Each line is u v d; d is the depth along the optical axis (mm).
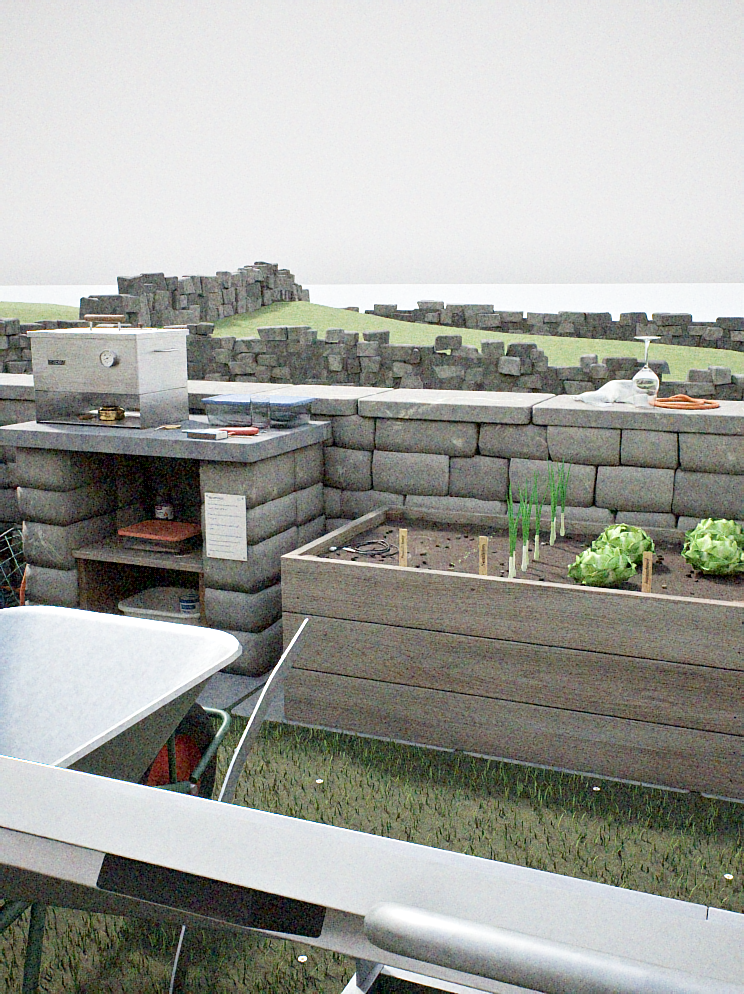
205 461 3382
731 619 2555
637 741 2701
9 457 4371
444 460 3624
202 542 3777
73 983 1949
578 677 2733
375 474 3735
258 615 3410
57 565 3690
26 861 893
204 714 2399
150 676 2063
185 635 2101
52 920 2142
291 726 3072
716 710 2608
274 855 503
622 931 441
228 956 2007
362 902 480
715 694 2602
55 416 3805
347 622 2972
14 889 963
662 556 3162
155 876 657
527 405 3493
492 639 2810
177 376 3723
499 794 2659
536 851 2393
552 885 457
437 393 3879
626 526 3071
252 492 3329
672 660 2629
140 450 3392
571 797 2642
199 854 515
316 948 2048
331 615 2988
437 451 3629
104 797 545
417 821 2520
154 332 3568
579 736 2761
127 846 529
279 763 2836
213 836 517
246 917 628
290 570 3015
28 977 1658
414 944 391
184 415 3782
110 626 2168
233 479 3341
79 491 3701
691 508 3329
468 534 3433
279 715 3145
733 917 430
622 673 2685
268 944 2061
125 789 543
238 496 3337
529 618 2757
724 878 2282
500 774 2767
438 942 387
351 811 2577
